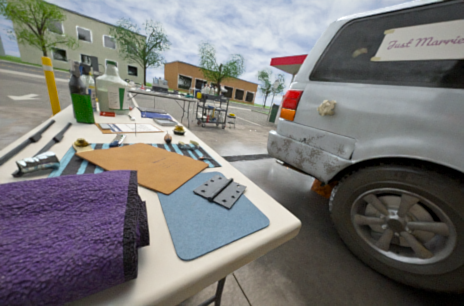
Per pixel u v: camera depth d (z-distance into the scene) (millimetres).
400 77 980
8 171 337
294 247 1216
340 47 1236
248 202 389
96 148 502
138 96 8955
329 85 1261
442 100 845
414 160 1165
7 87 4590
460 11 840
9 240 157
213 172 502
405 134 946
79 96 667
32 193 194
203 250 250
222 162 600
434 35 892
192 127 4333
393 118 980
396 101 973
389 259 1064
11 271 142
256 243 288
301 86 1430
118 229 185
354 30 1185
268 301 850
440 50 869
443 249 898
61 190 207
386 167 1041
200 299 802
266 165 2731
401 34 991
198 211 328
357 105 1116
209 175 479
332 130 1248
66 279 154
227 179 464
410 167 965
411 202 975
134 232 189
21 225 171
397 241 1070
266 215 363
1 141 1828
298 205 1764
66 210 196
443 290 897
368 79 1095
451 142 821
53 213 190
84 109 687
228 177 498
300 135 1452
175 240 257
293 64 6660
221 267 242
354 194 1183
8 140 1877
